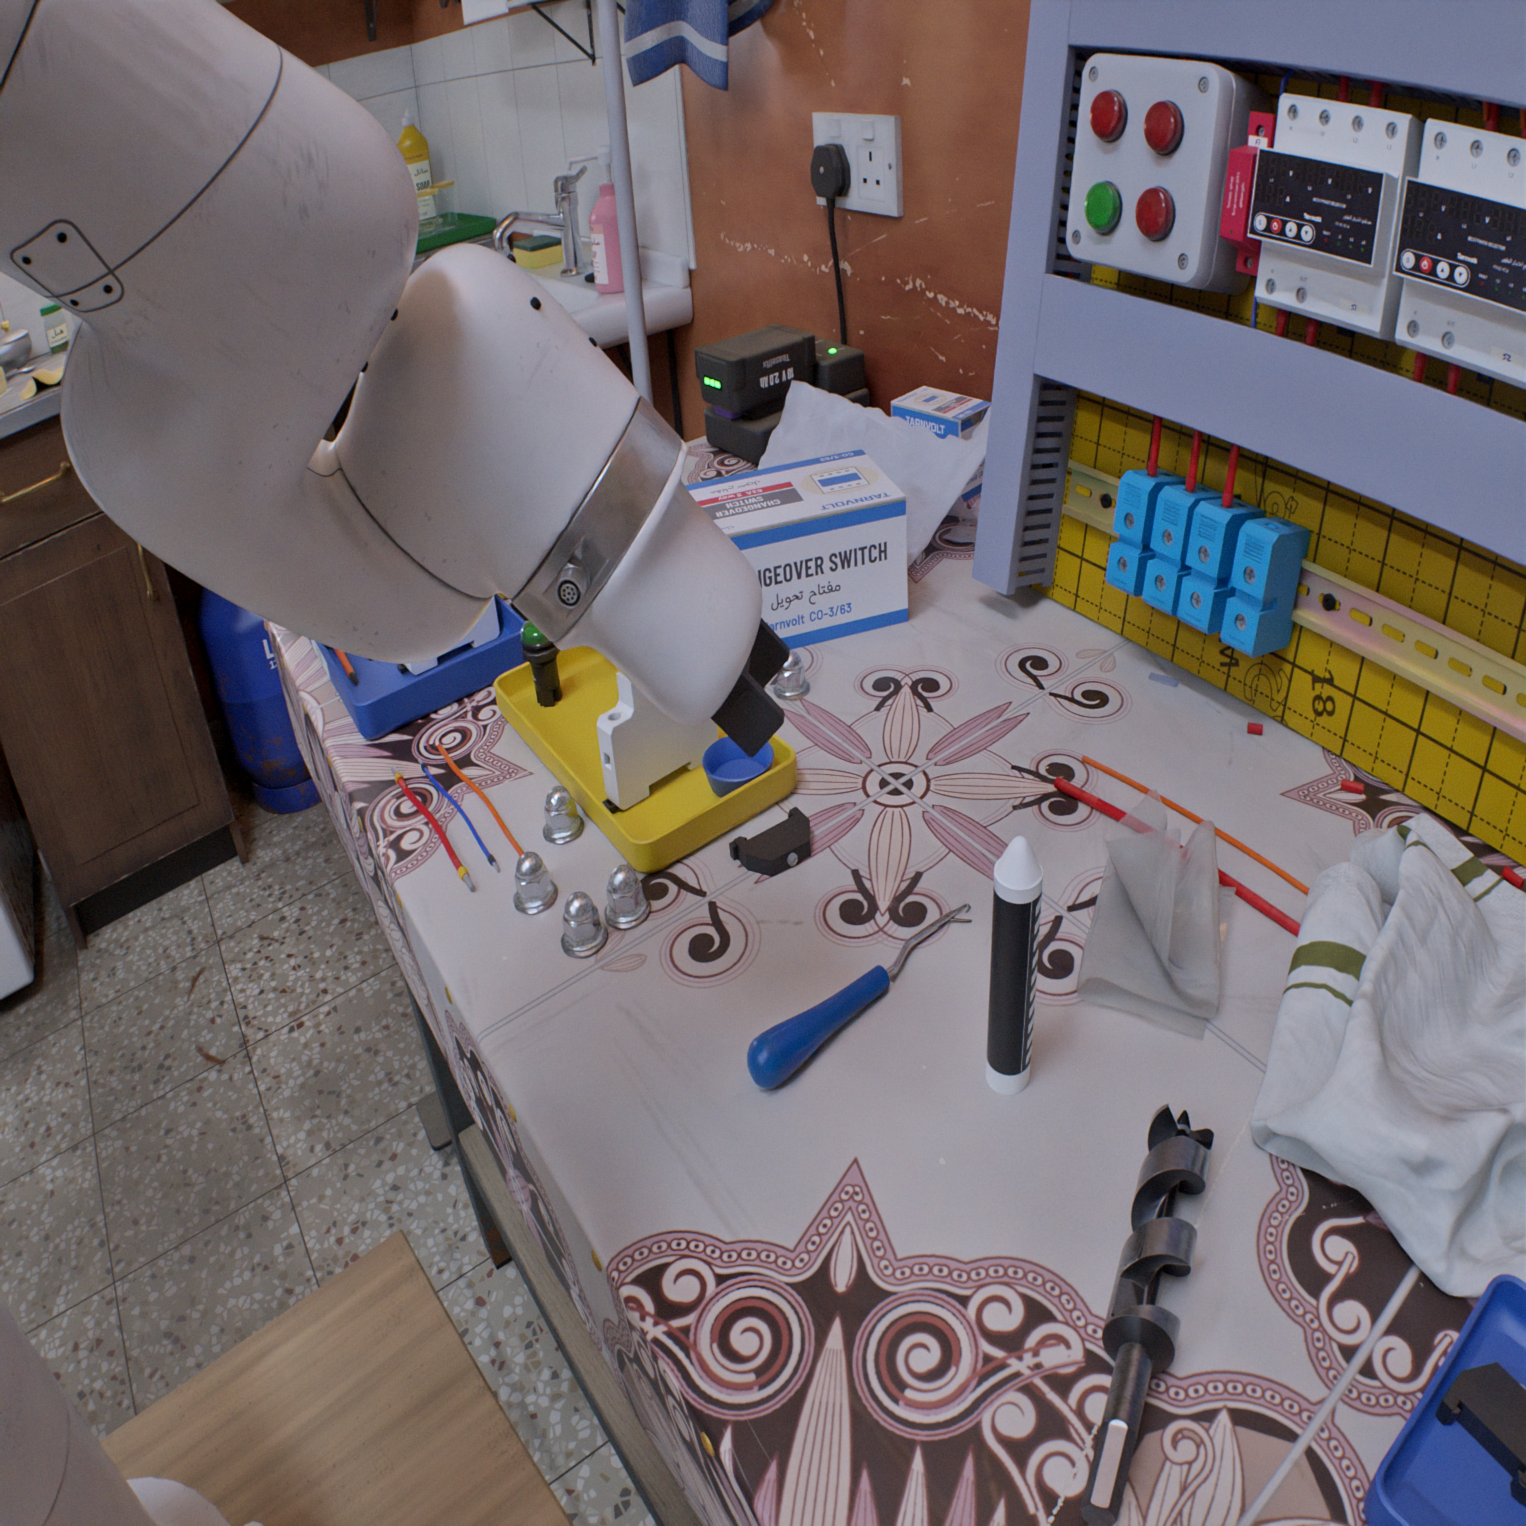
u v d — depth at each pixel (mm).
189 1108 1585
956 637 839
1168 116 616
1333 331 632
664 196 1481
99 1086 1621
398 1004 1750
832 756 728
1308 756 687
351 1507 435
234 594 306
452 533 346
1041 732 731
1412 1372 371
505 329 330
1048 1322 413
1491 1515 317
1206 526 679
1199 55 613
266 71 240
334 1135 1542
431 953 609
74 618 1692
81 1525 266
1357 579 650
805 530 804
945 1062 522
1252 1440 364
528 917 626
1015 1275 431
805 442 1071
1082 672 787
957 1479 369
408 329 325
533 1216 589
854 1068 524
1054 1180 465
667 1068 532
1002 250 1007
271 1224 1418
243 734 2087
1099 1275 427
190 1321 1292
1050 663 800
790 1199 470
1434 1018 488
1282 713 713
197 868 2048
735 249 1383
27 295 1809
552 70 1647
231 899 1991
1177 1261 400
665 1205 471
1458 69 479
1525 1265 375
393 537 341
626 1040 548
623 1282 443
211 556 290
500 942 611
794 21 1143
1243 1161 460
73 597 1680
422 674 853
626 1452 946
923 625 857
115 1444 449
